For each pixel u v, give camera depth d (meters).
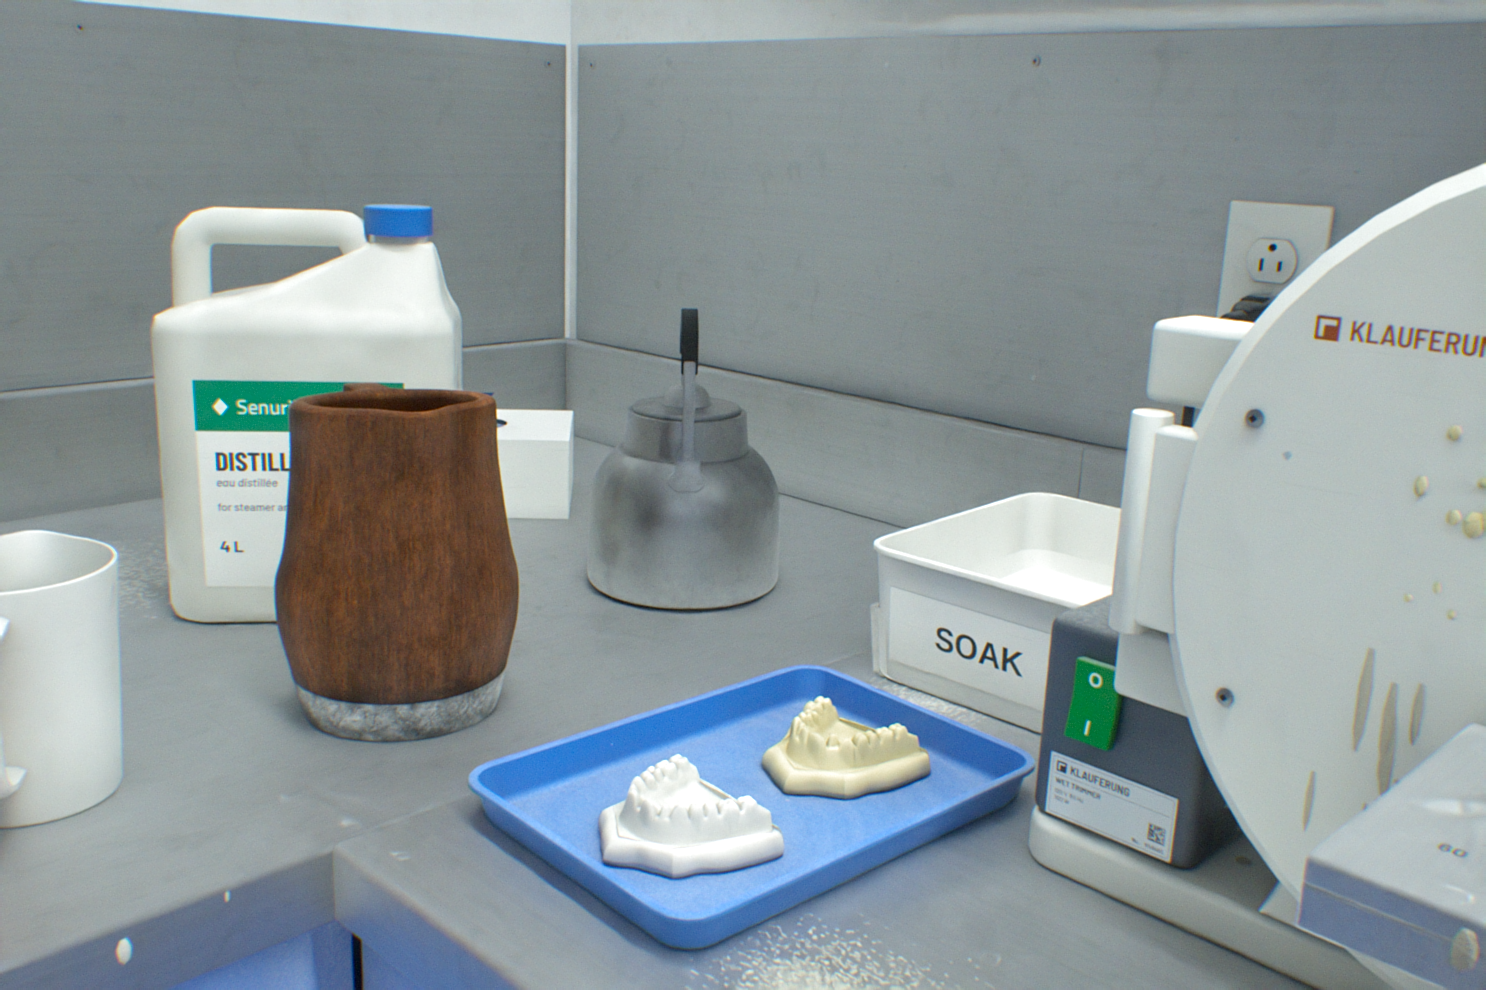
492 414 0.735
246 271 1.214
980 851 0.643
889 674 0.838
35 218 1.083
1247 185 0.938
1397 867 0.358
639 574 0.940
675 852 0.604
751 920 0.568
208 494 0.865
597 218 1.421
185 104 1.147
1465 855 0.365
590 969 0.542
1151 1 0.971
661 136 1.335
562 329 1.477
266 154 1.205
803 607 0.966
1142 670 0.561
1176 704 0.552
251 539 0.876
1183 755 0.577
